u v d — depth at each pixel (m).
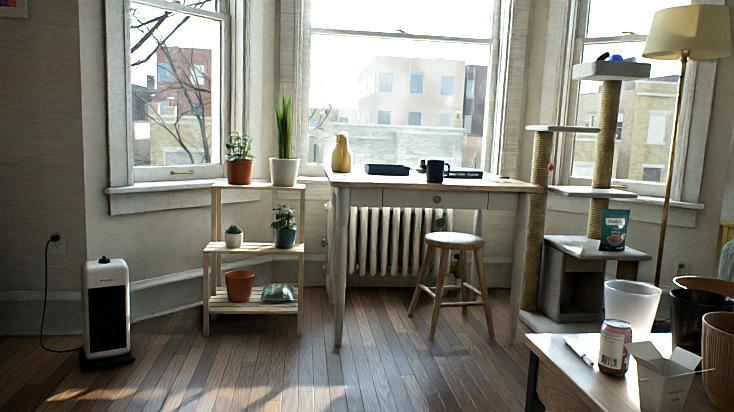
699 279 1.438
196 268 2.808
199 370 2.096
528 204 2.364
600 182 2.782
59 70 2.232
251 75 2.910
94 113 2.306
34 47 2.208
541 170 2.728
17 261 2.325
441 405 1.907
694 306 1.186
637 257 2.491
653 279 2.902
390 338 2.496
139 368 2.091
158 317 2.636
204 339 2.394
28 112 2.242
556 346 1.348
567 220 3.159
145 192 2.514
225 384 1.993
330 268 2.906
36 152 2.269
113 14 2.298
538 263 2.802
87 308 2.032
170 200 2.621
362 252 3.073
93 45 2.269
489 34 3.329
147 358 2.181
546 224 3.238
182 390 1.935
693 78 2.688
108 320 2.074
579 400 1.184
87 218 2.337
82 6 2.216
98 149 2.338
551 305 2.734
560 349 1.330
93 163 2.329
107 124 2.345
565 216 3.164
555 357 1.281
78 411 1.769
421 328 2.638
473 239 2.607
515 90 3.214
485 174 2.867
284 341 2.410
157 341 2.351
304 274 3.237
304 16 3.160
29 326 2.360
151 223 2.577
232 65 2.924
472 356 2.335
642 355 1.059
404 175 2.587
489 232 3.348
